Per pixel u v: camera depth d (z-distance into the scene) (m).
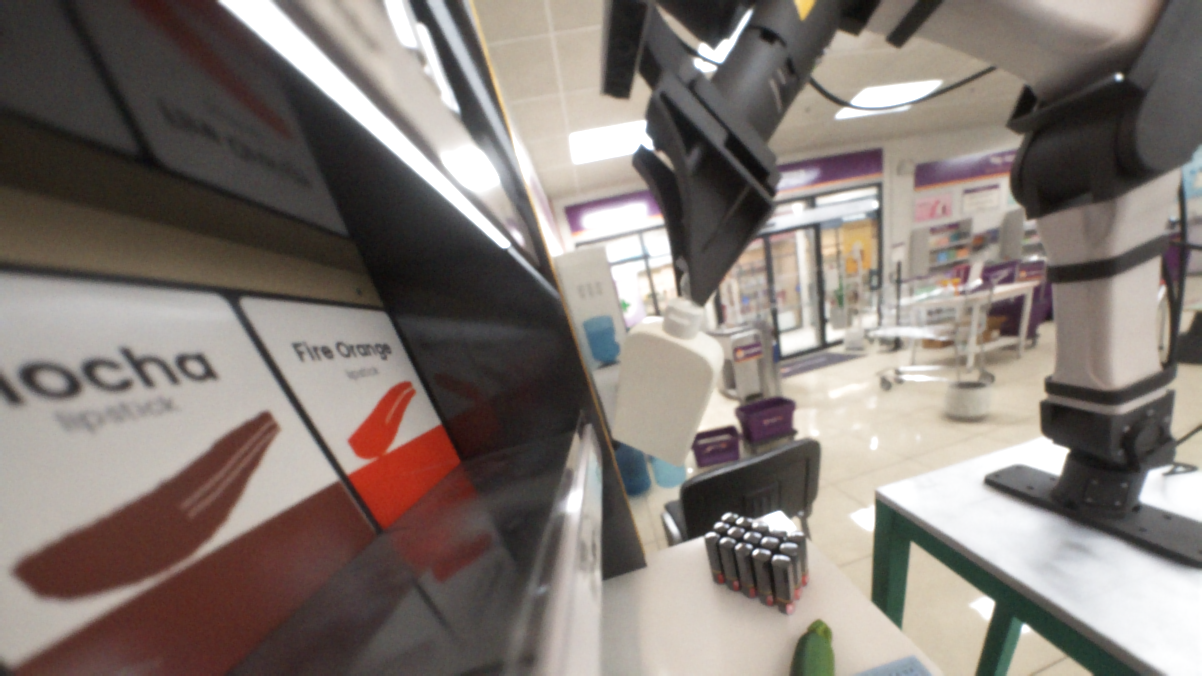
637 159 0.232
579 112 2.907
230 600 0.136
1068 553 0.307
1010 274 5.902
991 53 0.211
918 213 5.607
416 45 0.169
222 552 0.138
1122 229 0.222
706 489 0.866
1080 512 0.335
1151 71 0.173
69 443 0.102
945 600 1.154
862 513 1.701
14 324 0.095
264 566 0.153
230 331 0.166
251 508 0.155
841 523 1.670
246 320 0.176
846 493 1.894
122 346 0.122
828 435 2.671
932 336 2.780
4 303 0.094
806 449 0.918
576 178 4.102
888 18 0.208
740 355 2.597
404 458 0.277
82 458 0.104
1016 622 0.606
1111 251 0.231
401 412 0.290
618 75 0.205
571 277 2.821
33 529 0.090
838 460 2.264
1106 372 0.268
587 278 2.847
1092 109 0.206
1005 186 5.745
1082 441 0.307
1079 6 0.179
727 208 0.214
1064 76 0.210
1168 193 0.209
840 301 8.085
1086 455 0.329
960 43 0.213
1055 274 0.270
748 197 0.210
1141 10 0.173
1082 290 0.257
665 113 0.174
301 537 0.175
